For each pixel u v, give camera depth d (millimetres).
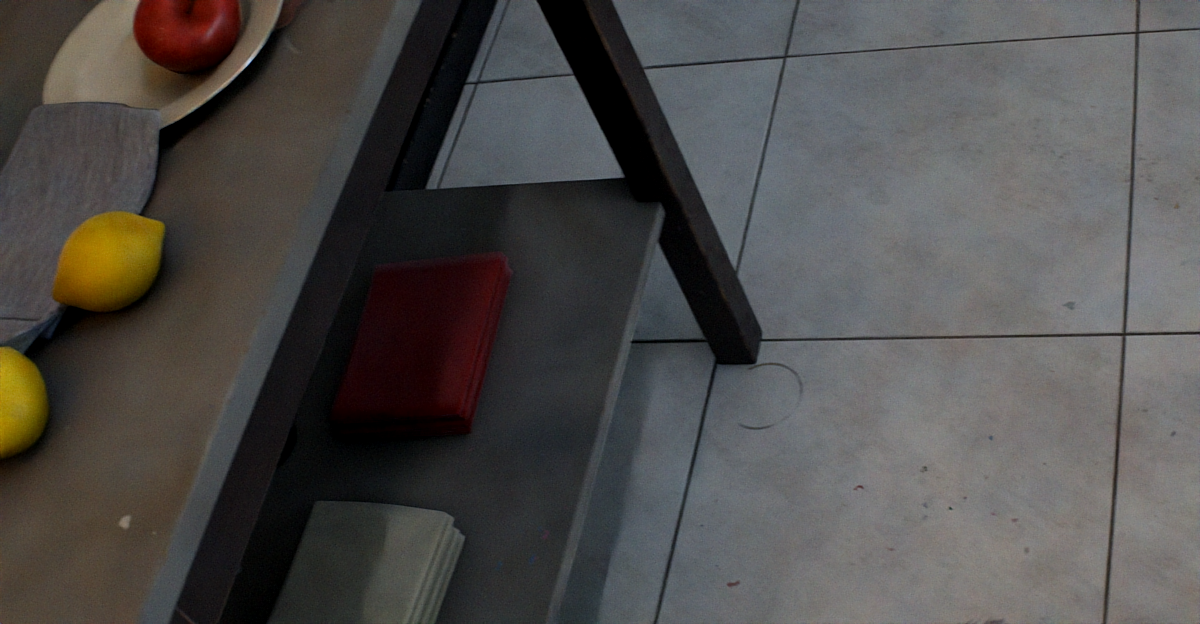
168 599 829
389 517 1395
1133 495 1532
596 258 1563
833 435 1690
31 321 969
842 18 2071
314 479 1510
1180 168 1748
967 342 1705
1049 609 1491
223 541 926
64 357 950
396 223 1688
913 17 2030
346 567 1378
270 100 1035
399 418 1485
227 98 1053
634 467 1749
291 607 1373
